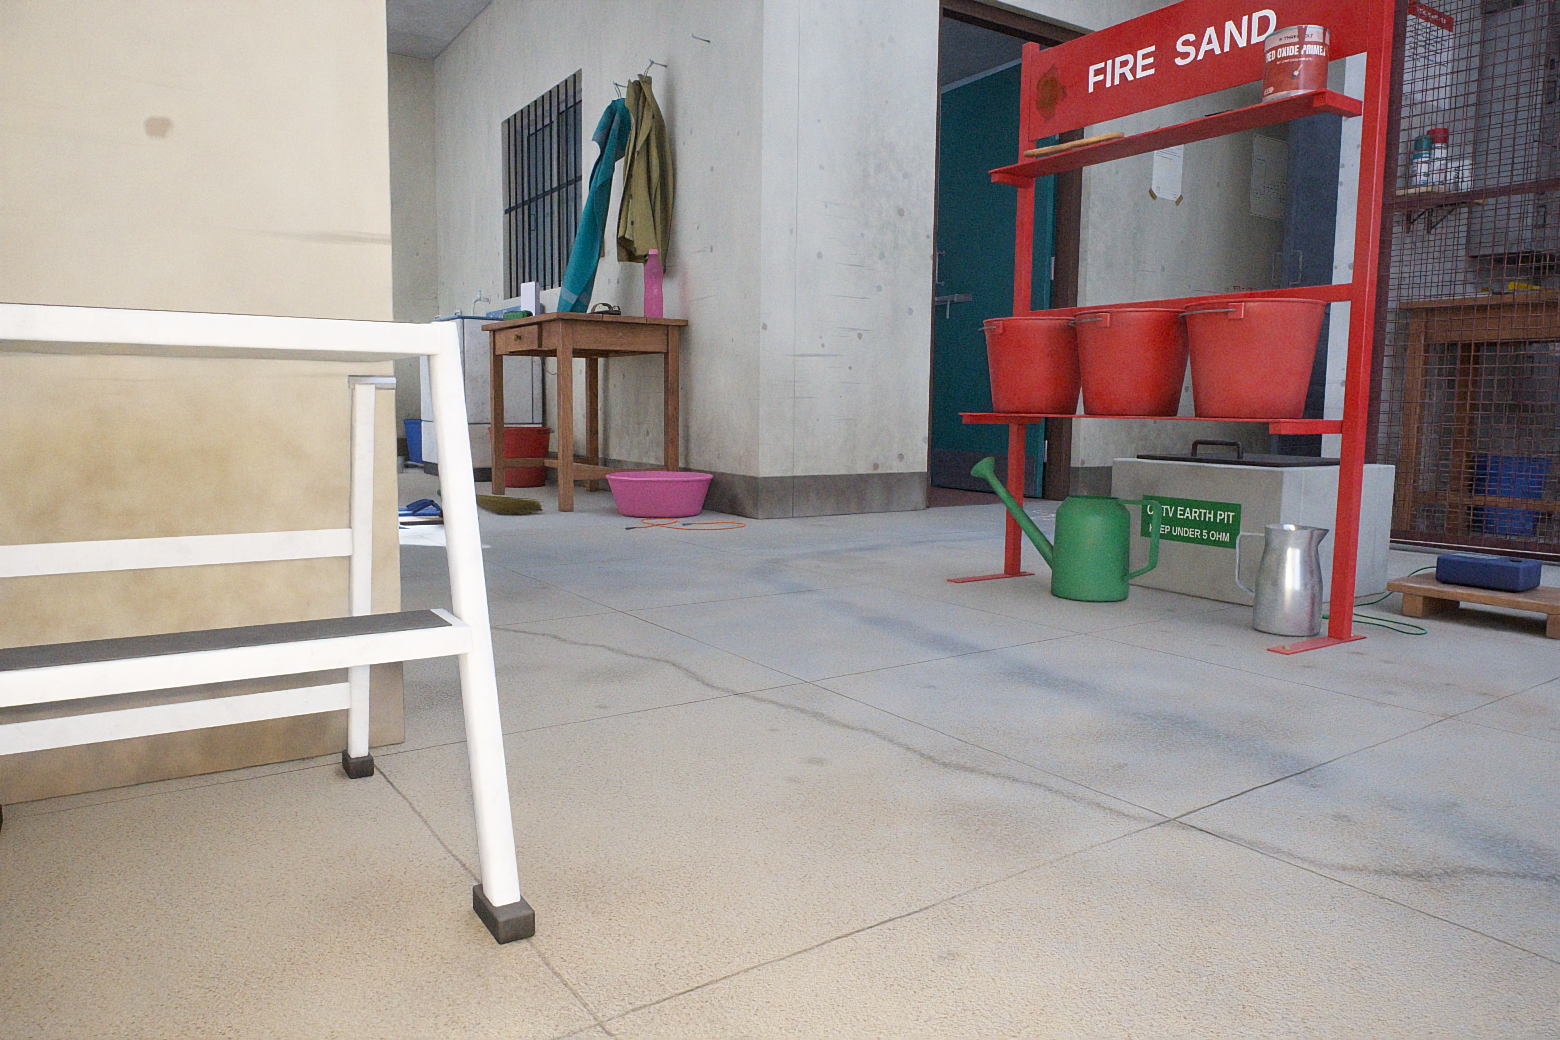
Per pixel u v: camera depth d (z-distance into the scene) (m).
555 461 4.676
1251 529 2.238
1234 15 2.033
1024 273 2.531
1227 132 2.042
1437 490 3.561
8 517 1.040
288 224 1.153
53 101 1.026
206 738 1.159
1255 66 2.002
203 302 1.116
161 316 0.756
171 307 1.100
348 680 1.152
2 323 0.706
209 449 1.133
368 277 1.204
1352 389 1.876
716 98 3.932
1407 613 2.168
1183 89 2.137
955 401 5.320
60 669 0.684
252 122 1.124
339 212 1.180
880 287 4.030
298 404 1.177
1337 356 3.510
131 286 1.078
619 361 4.774
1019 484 2.592
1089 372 2.140
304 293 1.169
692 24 4.057
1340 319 3.495
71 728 1.005
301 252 1.163
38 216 1.029
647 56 4.392
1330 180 5.427
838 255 3.908
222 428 1.137
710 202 4.008
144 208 1.078
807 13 3.731
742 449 3.899
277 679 1.193
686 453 4.272
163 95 1.076
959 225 5.231
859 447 4.050
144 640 0.760
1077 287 4.696
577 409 5.219
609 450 4.916
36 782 1.075
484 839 0.837
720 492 4.053
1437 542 3.143
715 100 3.939
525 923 0.816
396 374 7.127
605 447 4.953
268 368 1.156
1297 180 5.134
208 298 1.118
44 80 1.021
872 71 3.910
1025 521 2.452
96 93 1.045
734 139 3.838
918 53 4.019
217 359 1.128
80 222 1.049
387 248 1.212
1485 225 3.635
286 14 1.131
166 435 1.109
